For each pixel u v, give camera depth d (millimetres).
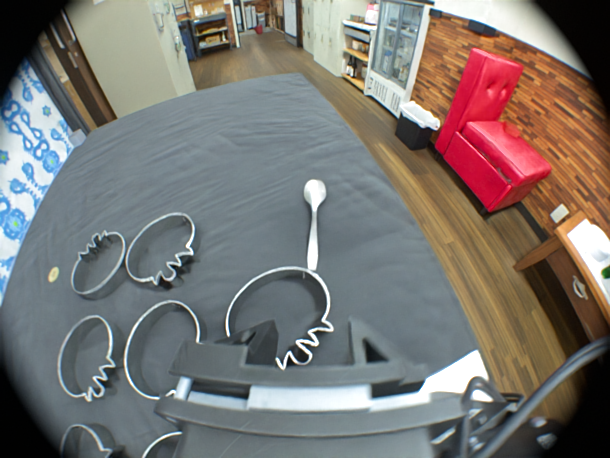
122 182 346
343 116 1823
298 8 2951
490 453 52
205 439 50
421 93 1428
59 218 307
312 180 310
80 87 1097
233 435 52
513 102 1006
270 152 362
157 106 531
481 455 53
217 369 71
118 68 1178
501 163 930
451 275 1003
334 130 397
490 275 984
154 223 260
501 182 963
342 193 308
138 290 233
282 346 203
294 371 69
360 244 263
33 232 290
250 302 228
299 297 230
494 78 856
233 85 559
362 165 340
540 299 870
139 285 236
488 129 1011
